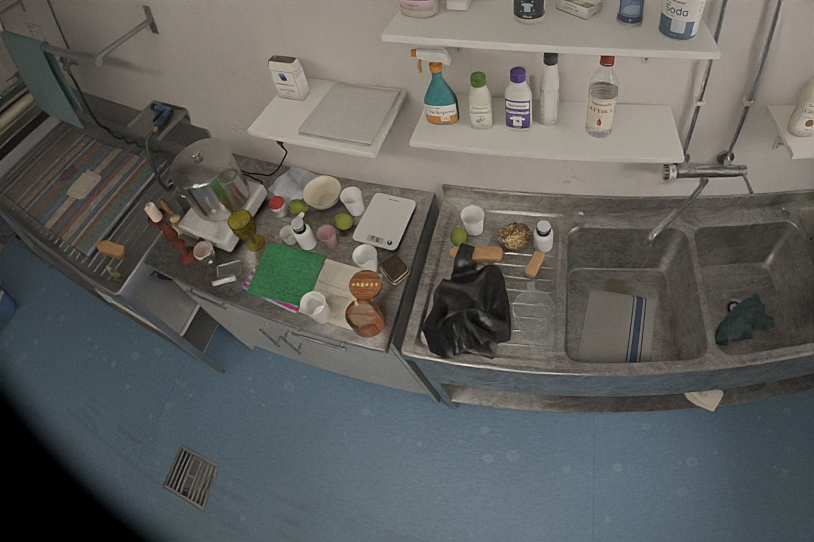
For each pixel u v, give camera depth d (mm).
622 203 1414
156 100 1407
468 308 1009
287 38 1189
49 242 896
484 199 1439
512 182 1408
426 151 1363
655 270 1452
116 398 866
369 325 918
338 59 1210
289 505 783
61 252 889
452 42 859
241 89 1310
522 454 1161
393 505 896
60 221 995
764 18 1076
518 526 879
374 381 1261
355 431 1154
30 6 1252
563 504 968
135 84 1380
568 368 908
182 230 1060
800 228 1294
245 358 1320
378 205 1358
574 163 1348
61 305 1110
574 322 1261
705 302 1078
